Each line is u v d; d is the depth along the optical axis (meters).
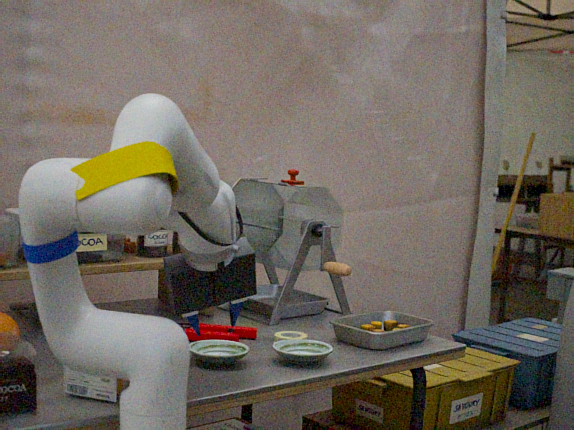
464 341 2.204
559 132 7.188
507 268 4.444
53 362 1.270
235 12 1.953
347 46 2.199
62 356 0.999
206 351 1.353
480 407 1.910
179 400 0.994
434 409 1.800
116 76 1.789
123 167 0.887
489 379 1.913
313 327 1.595
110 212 0.884
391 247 2.395
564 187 7.167
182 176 0.988
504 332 2.269
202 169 1.017
